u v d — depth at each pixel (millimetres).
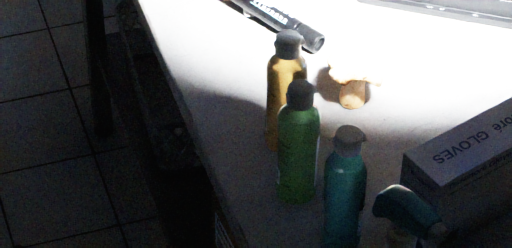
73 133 2893
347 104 1785
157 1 1924
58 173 2816
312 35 1844
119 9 2584
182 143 2424
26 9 3151
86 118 2924
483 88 1827
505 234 1658
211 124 1767
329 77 1832
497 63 1860
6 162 2832
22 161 2835
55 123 2911
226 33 1884
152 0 1925
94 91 2791
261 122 1772
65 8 3157
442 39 1889
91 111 2938
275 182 1703
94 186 2795
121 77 2653
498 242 1649
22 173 2813
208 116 1776
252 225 1655
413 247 1399
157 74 2655
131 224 2731
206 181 2480
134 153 2528
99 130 2888
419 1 1917
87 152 2858
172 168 2492
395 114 1789
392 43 1881
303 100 1564
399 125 1776
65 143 2873
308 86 1570
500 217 1673
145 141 2542
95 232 2715
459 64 1857
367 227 1659
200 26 1892
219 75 1828
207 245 2381
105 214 2746
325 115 1784
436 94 1816
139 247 2693
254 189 1694
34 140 2876
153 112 2585
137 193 2786
